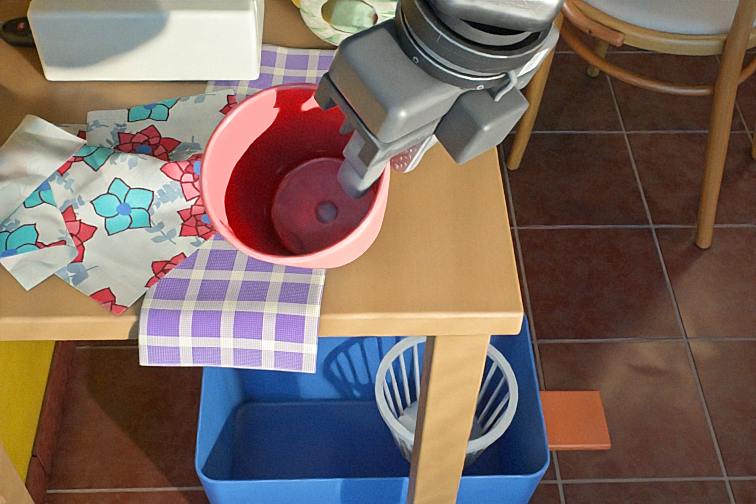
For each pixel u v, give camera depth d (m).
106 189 0.758
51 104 0.844
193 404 1.524
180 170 0.756
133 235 0.748
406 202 0.780
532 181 1.861
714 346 1.623
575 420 1.343
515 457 1.367
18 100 0.846
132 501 1.417
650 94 2.036
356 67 0.431
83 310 0.702
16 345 1.320
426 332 0.724
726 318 1.662
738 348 1.622
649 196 1.844
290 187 0.636
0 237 0.732
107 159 0.764
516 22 0.414
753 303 1.684
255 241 0.574
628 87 2.048
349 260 0.610
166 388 1.542
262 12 0.913
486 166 0.809
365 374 1.467
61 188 0.763
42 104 0.844
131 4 0.815
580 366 1.590
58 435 1.483
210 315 0.699
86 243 0.742
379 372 1.286
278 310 0.701
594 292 1.690
